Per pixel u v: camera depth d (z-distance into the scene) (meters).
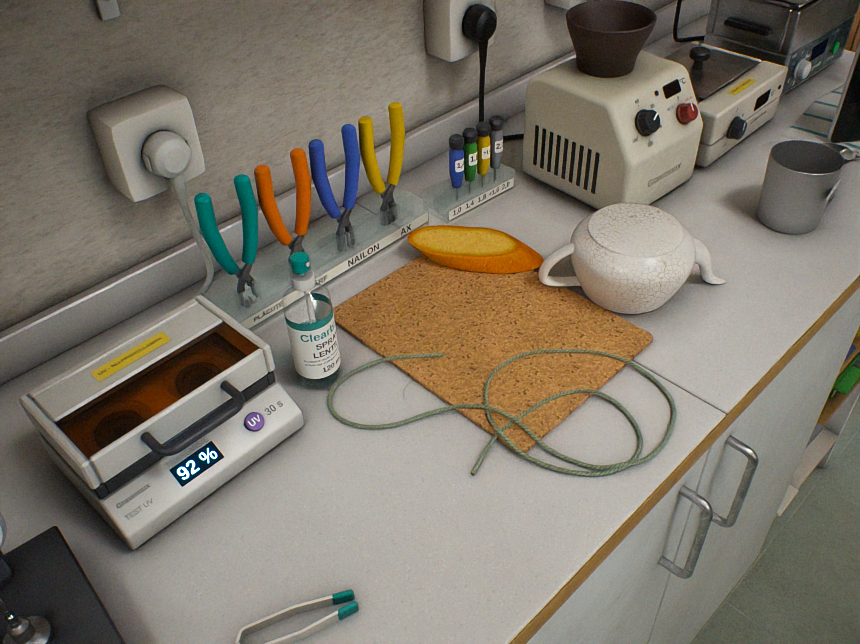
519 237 0.941
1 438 0.726
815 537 1.638
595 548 0.619
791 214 0.908
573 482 0.667
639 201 0.945
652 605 0.956
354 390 0.757
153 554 0.627
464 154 0.958
